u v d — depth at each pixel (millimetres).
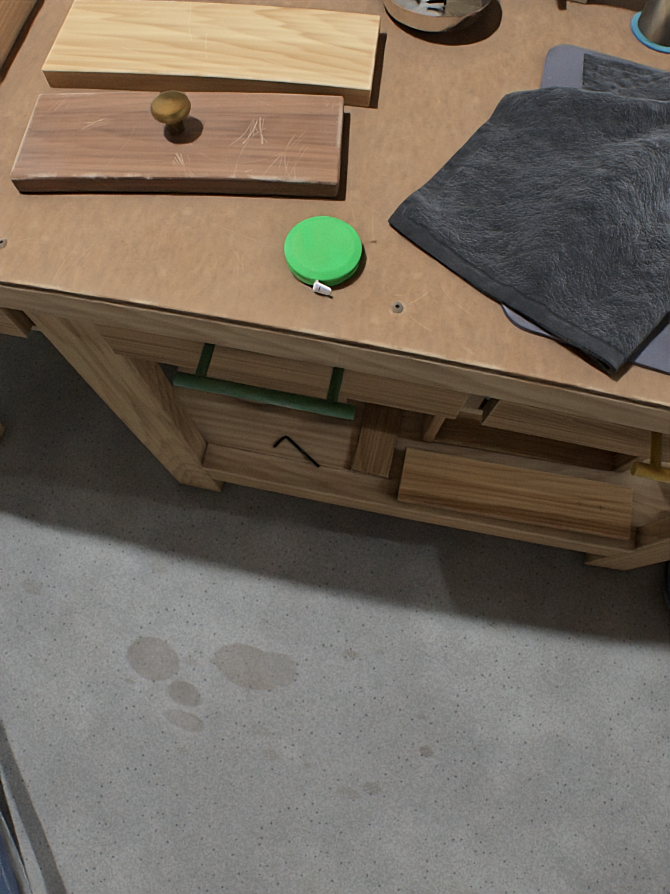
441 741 1096
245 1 489
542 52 470
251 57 440
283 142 413
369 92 432
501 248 397
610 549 1024
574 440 553
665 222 389
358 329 386
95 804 1057
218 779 1075
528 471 1010
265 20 454
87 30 454
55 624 1164
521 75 460
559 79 454
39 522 1229
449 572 1197
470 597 1181
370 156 431
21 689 1123
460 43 471
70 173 406
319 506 1241
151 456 1274
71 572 1197
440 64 463
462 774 1076
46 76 446
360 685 1131
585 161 400
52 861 1023
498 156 423
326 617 1172
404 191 420
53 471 1264
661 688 1117
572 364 378
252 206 416
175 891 1010
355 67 436
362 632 1162
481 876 1016
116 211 417
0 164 433
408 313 390
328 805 1060
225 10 459
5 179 428
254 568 1202
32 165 410
